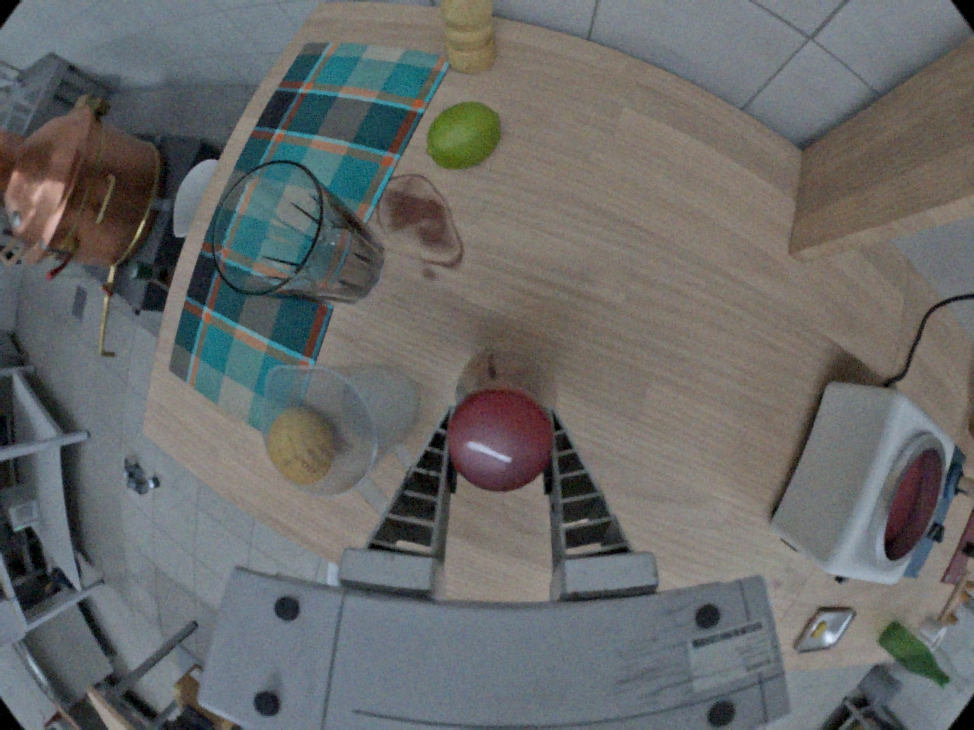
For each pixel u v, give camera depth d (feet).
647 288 1.063
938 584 0.955
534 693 0.183
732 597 0.215
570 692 0.181
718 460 1.068
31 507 3.966
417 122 1.085
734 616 0.203
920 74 0.317
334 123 1.104
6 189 0.709
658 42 0.947
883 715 2.746
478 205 1.088
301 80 1.106
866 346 0.998
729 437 1.062
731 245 1.034
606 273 1.070
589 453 1.097
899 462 0.614
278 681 0.176
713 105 1.007
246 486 1.190
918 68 0.332
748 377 1.049
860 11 0.341
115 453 4.551
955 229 0.590
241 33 1.404
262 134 1.126
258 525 4.325
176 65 1.778
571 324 1.085
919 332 0.948
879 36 0.361
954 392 0.937
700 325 1.055
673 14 0.786
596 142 1.051
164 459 4.428
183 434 1.206
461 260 1.099
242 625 0.204
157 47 1.463
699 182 1.031
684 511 1.083
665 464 1.082
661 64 1.052
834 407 0.906
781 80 0.794
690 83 1.009
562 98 1.050
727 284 1.042
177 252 1.966
